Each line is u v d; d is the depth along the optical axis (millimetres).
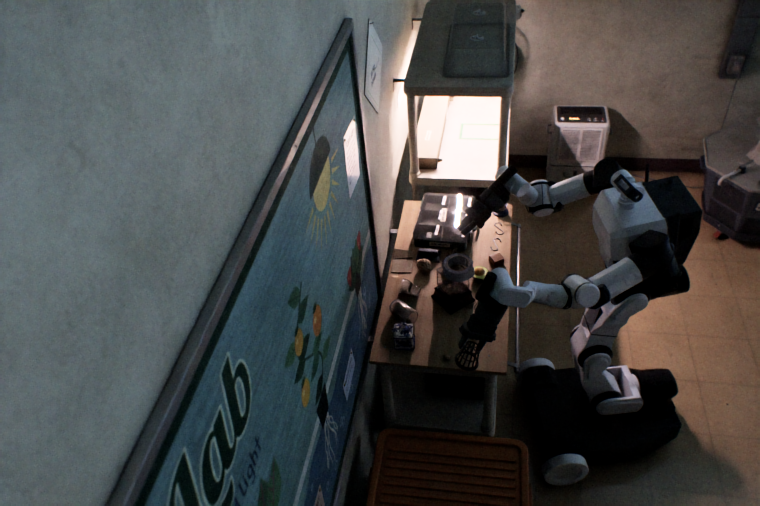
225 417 1173
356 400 2340
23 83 656
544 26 4003
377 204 2620
